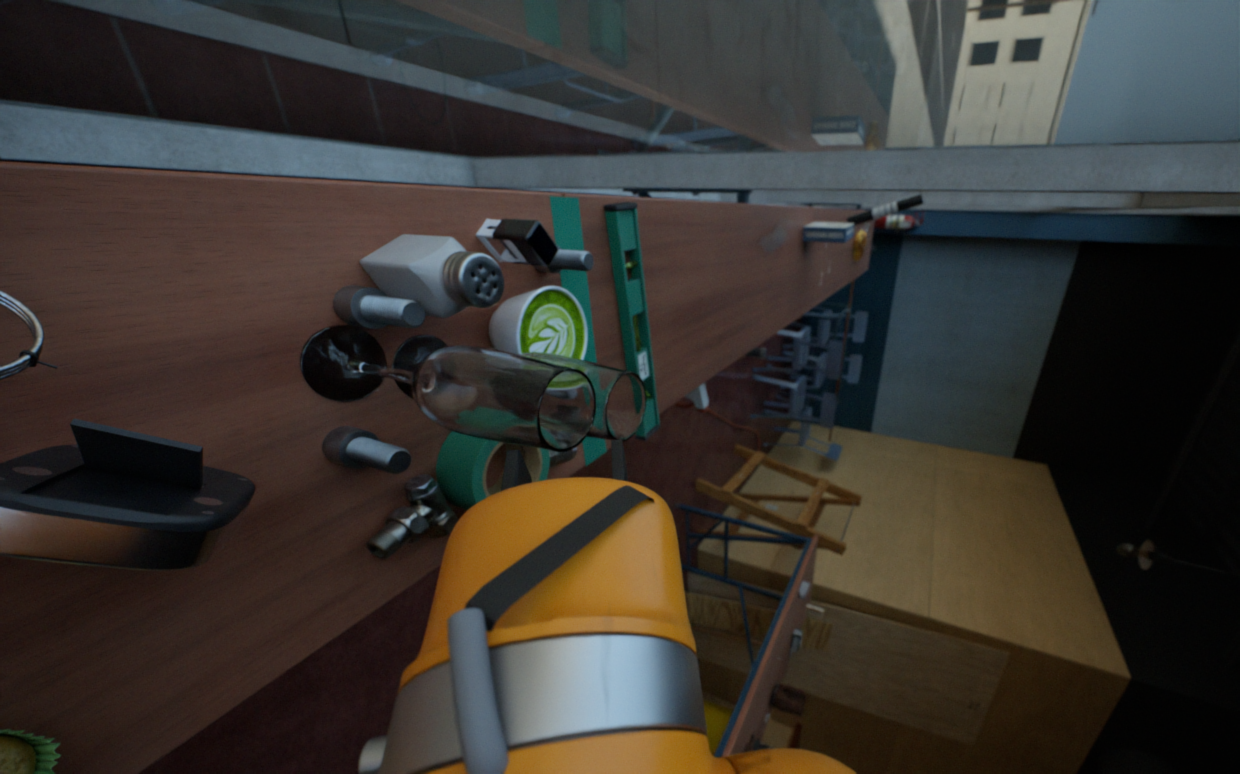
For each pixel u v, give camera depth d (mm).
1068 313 4848
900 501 4732
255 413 315
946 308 5268
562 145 1684
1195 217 3990
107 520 205
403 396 404
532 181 1270
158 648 292
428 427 430
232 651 327
